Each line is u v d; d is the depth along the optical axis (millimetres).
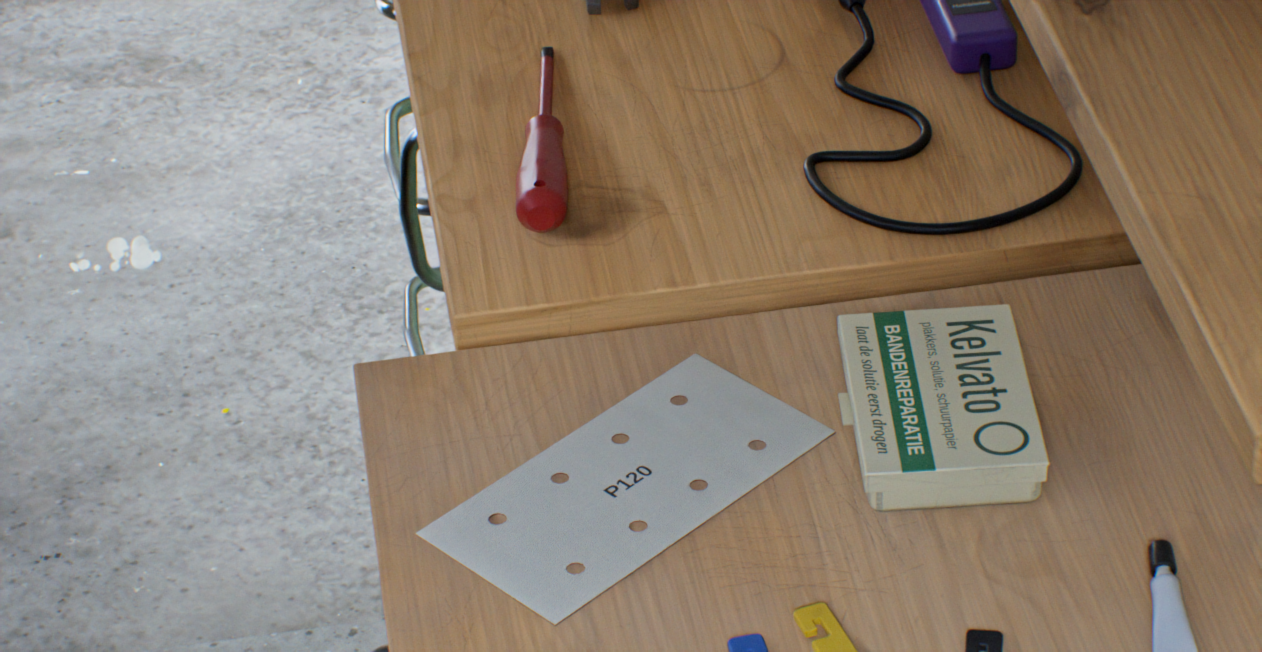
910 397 1432
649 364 1505
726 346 1514
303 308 3101
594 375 1500
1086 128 924
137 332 3081
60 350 3063
